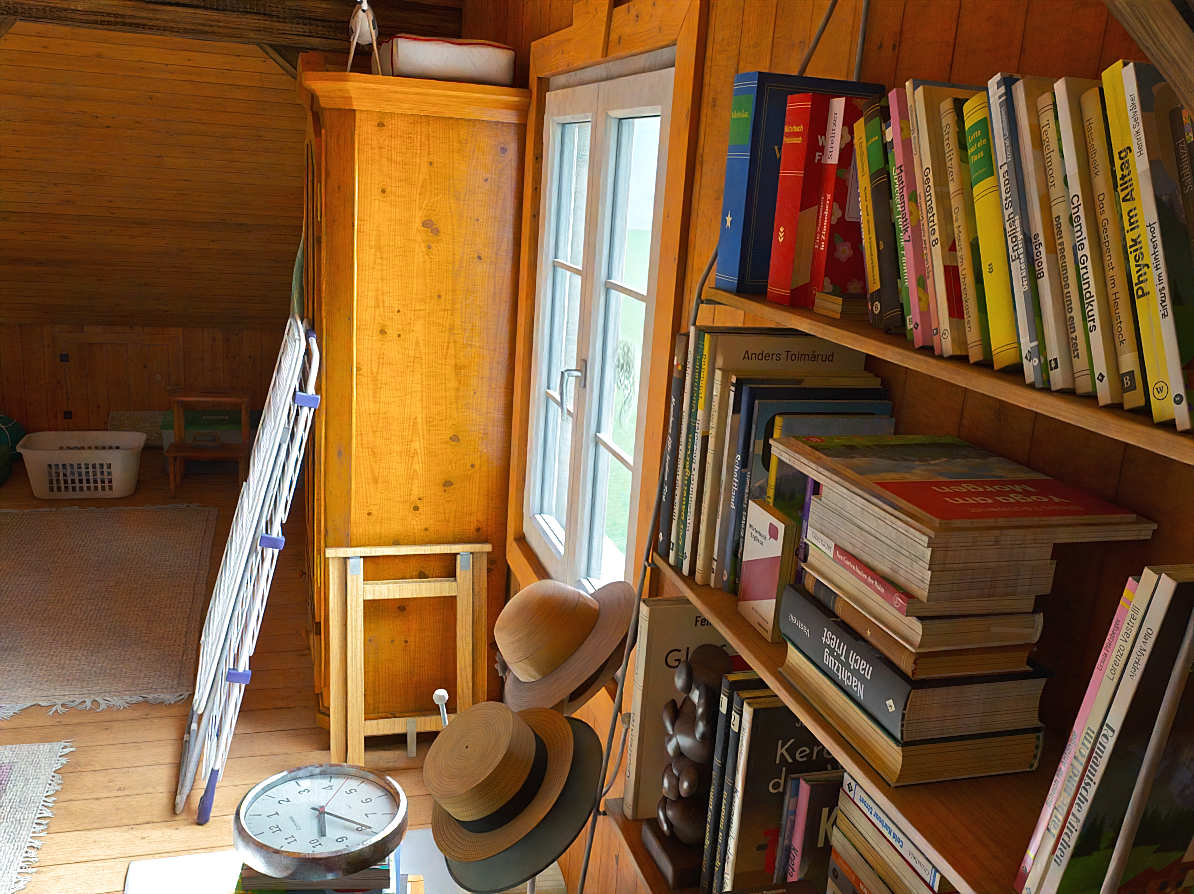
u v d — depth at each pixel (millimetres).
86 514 5167
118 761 3152
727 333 1235
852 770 898
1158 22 392
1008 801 854
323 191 2877
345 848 1645
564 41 2523
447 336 3008
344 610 3076
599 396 2440
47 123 4407
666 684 1366
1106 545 917
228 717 2825
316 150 2890
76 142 4552
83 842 2779
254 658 3847
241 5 3762
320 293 2994
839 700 954
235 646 2816
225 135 4603
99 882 2635
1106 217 696
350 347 2947
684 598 1371
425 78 2818
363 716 3085
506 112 2872
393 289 2931
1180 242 648
